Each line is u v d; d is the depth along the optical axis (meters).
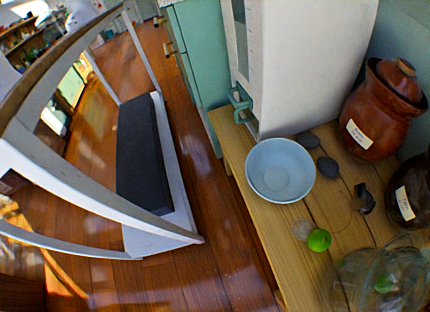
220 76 0.532
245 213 0.823
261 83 0.305
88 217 0.951
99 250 0.493
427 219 0.143
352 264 0.260
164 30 2.841
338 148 0.429
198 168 1.014
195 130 1.182
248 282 0.636
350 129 0.340
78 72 1.940
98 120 1.520
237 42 0.334
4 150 0.077
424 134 0.231
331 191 0.371
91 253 0.446
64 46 0.177
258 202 0.400
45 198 1.113
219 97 0.602
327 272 0.271
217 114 0.585
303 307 0.240
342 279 0.249
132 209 0.268
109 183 1.072
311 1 0.174
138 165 0.792
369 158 0.324
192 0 0.319
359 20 0.200
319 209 0.356
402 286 0.215
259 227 0.367
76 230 0.906
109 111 1.557
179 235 0.458
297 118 0.418
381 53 0.297
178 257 0.754
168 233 0.403
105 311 0.595
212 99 0.600
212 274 0.685
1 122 0.071
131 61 2.202
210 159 1.033
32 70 0.112
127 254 0.647
